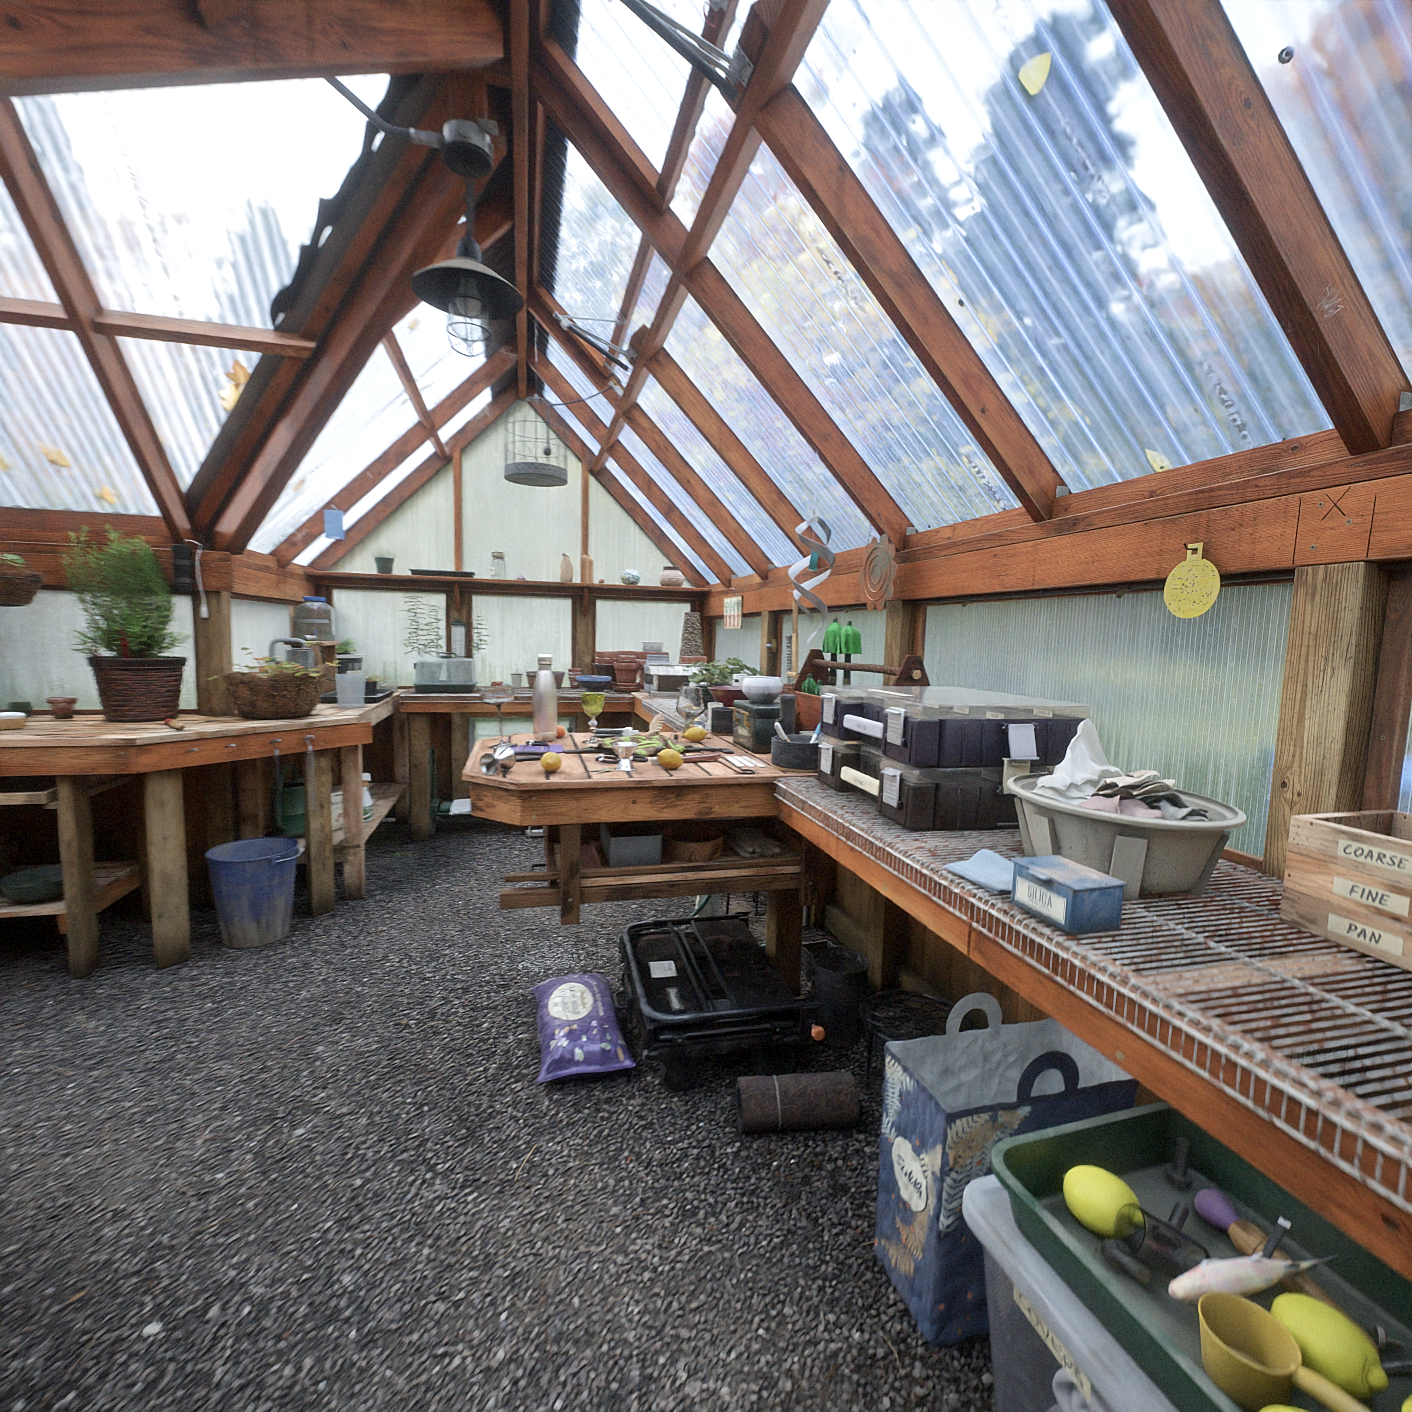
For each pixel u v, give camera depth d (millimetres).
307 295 2128
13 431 2304
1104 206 1035
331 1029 1954
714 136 1530
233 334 2118
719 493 3152
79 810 2167
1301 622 1007
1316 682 988
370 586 3929
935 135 1157
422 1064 1807
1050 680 1581
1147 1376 748
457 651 4030
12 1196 1361
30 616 2542
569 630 4258
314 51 1208
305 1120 1596
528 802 1542
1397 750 940
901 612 2081
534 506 4129
